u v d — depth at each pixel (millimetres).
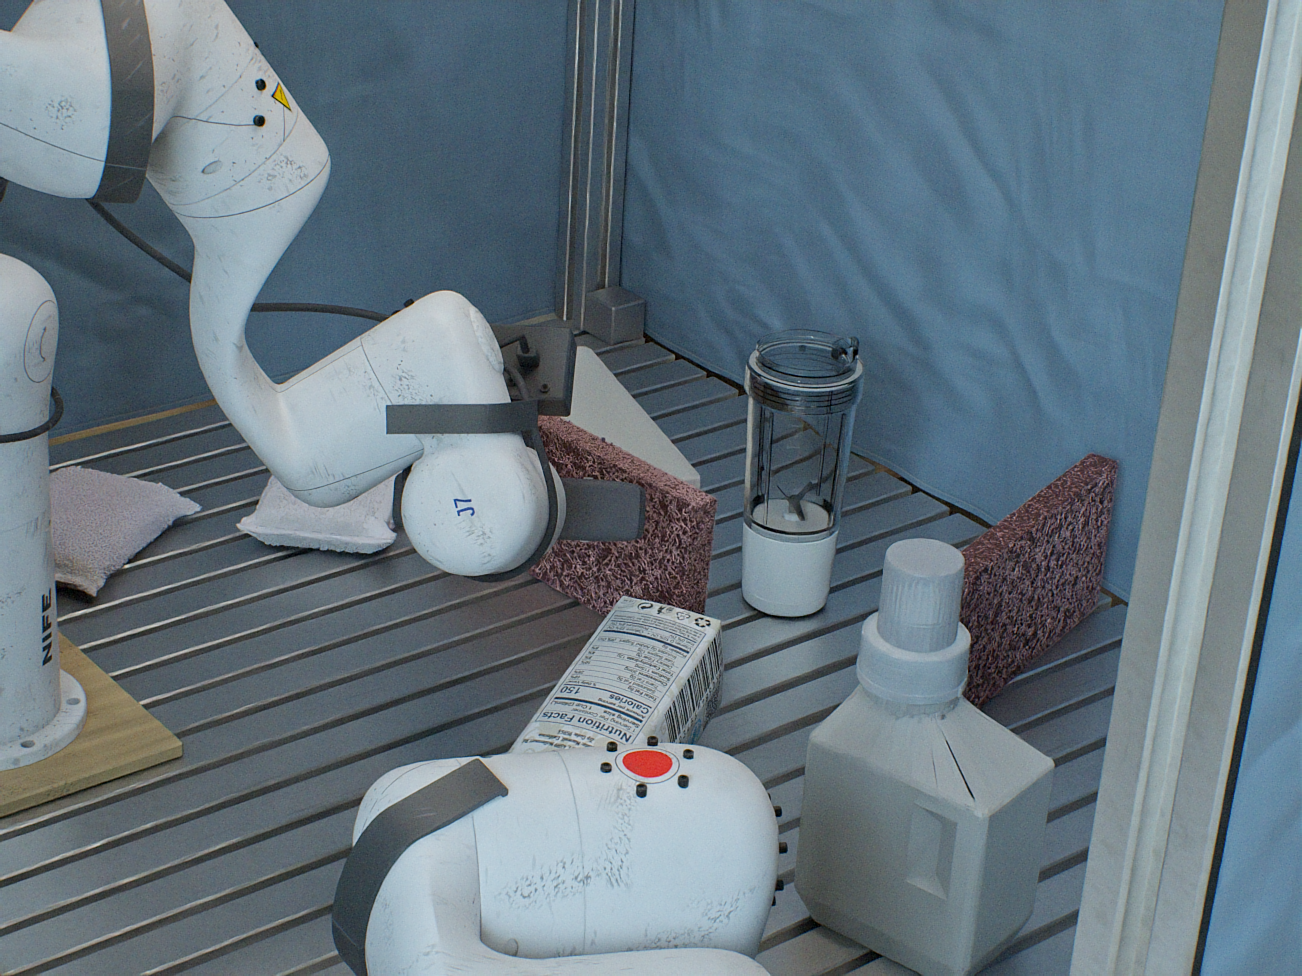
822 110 2027
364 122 2101
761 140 2096
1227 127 617
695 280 2204
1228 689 660
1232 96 613
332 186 2105
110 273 2006
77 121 1223
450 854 1017
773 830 1069
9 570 1558
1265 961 709
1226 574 651
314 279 2129
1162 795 701
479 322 1425
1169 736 692
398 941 994
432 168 2160
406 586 1862
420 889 1000
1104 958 722
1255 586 645
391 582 1858
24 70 1213
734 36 2086
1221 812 675
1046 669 1806
